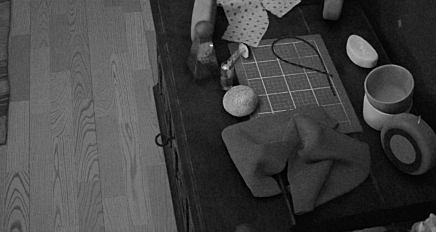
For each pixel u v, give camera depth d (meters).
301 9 1.540
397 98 1.271
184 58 1.409
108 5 2.317
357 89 1.362
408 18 1.430
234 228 1.120
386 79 1.284
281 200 1.163
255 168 1.159
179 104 1.316
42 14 2.272
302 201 1.136
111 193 1.763
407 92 1.267
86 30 2.220
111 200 1.748
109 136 1.901
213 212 1.141
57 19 2.255
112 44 2.175
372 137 1.273
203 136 1.260
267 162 1.169
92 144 1.878
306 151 1.200
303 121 1.226
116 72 2.085
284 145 1.198
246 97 1.283
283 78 1.373
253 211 1.145
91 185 1.779
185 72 1.380
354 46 1.416
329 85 1.359
